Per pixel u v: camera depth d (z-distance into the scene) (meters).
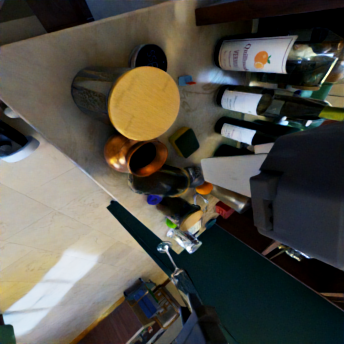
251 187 0.055
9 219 1.227
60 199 1.397
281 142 0.058
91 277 2.418
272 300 0.982
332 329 0.863
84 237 1.845
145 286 3.544
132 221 1.528
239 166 0.096
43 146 1.100
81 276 2.241
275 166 0.054
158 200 0.565
